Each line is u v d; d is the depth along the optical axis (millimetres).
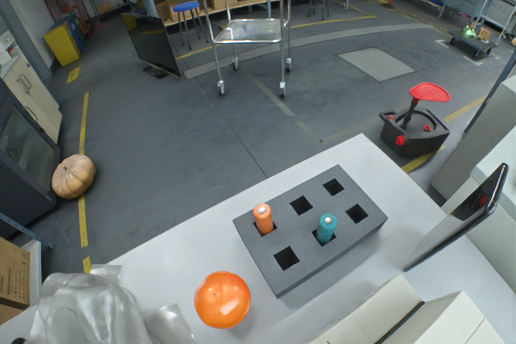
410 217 309
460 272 264
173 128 1553
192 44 2414
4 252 699
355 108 1686
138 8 3523
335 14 3087
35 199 1003
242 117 1606
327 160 363
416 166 1384
